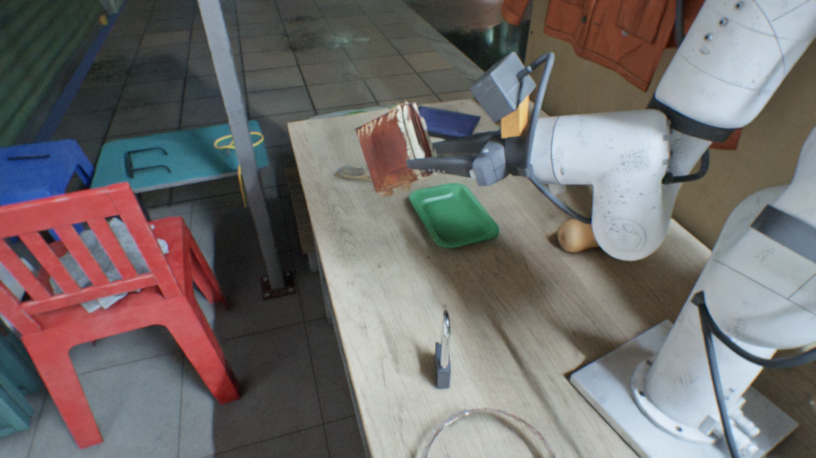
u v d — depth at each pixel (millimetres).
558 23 989
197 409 1428
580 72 1150
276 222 2128
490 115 516
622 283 807
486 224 908
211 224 2115
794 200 334
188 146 1865
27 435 1359
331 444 1349
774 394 645
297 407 1436
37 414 1410
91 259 1027
